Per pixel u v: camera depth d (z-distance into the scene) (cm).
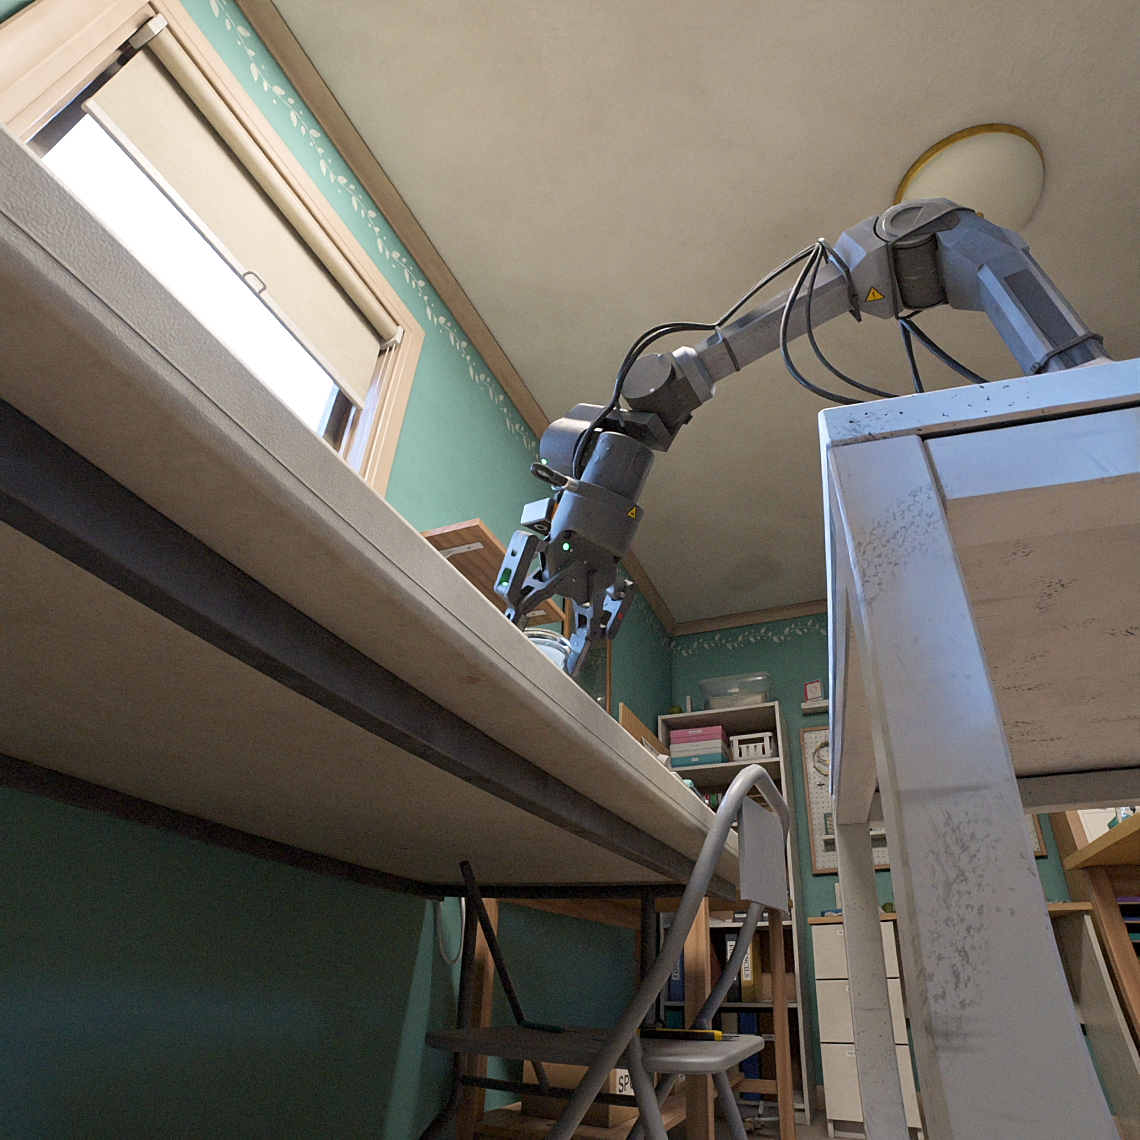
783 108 157.3
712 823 75.8
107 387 20.8
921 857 13.8
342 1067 115.1
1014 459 17.8
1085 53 142.3
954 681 15.4
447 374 204.6
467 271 205.4
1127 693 35.6
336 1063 114.1
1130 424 17.1
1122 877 151.1
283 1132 100.7
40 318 18.4
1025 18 137.4
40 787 71.2
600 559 63.6
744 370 234.6
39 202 17.9
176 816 87.1
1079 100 149.9
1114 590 26.2
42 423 22.4
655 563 343.8
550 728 47.1
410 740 41.3
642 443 61.7
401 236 189.9
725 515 307.2
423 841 90.6
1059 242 180.7
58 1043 75.2
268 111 142.4
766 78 151.5
